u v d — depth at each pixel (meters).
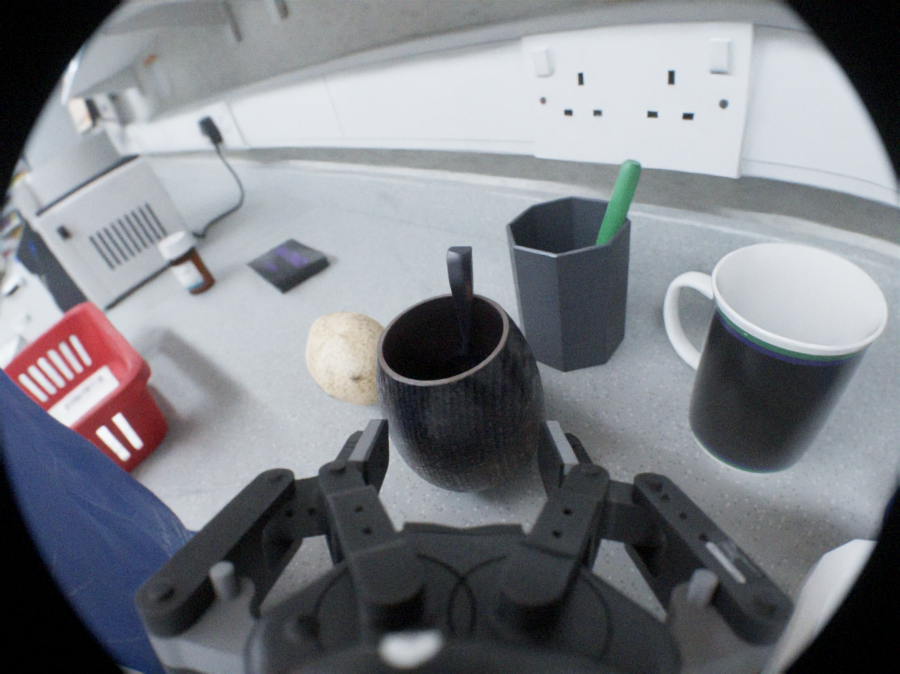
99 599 0.110
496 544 0.095
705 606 0.080
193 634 0.073
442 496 0.246
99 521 0.138
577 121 0.278
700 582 0.079
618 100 0.250
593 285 0.247
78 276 0.537
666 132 0.243
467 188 0.441
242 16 0.536
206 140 0.714
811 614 0.102
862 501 0.179
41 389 0.406
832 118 0.181
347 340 0.285
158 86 0.939
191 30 0.658
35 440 0.133
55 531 0.108
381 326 0.312
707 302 0.316
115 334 0.348
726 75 0.200
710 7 0.190
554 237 0.303
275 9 0.465
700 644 0.071
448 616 0.075
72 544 0.113
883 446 0.195
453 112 0.356
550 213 0.290
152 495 0.205
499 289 0.392
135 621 0.120
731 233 0.283
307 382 0.353
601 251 0.232
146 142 1.186
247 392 0.361
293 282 0.483
